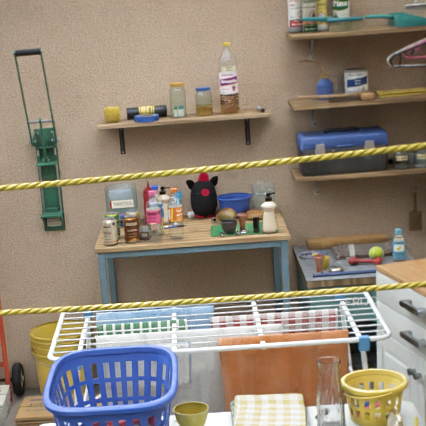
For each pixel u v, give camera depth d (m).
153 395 3.737
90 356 3.400
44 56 5.488
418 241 5.705
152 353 3.383
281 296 1.132
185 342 3.579
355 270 5.206
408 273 4.616
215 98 5.526
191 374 3.710
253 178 5.634
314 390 3.592
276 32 5.429
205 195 5.523
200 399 3.732
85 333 3.765
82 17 5.431
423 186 5.625
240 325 3.787
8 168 5.649
